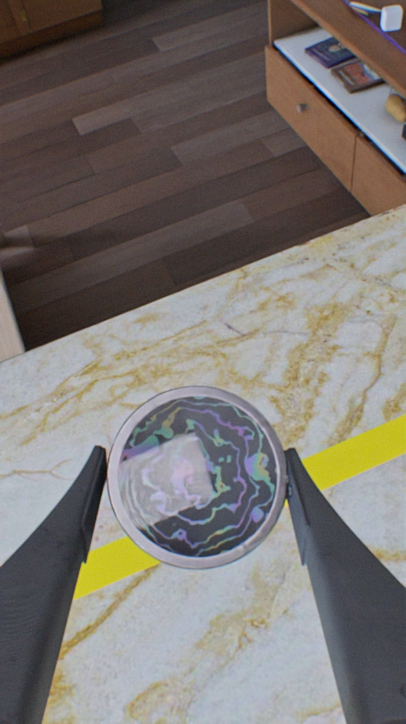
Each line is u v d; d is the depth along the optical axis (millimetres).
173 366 657
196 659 493
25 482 601
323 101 1891
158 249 1994
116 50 2729
